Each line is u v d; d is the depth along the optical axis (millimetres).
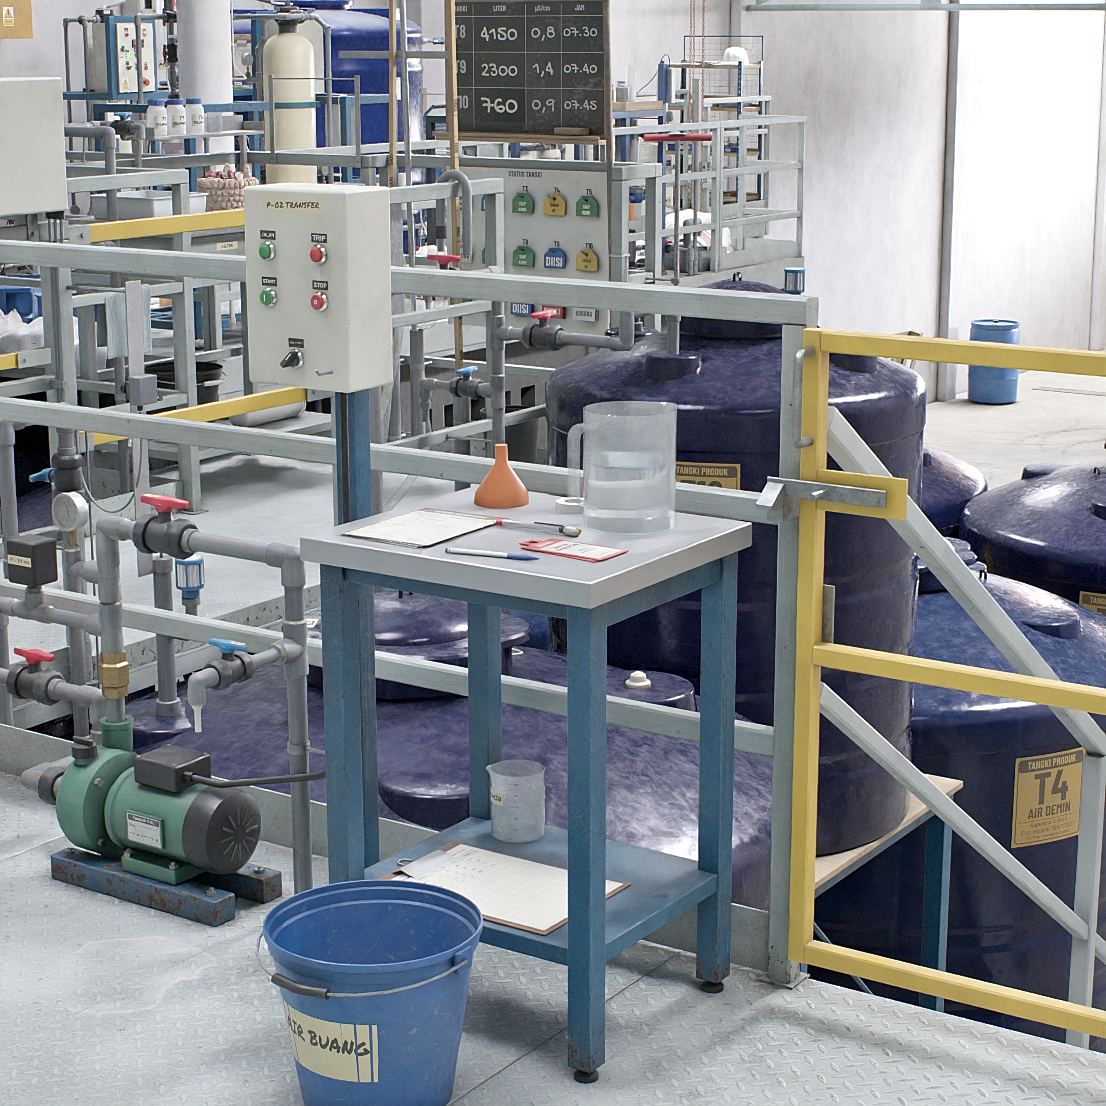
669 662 5860
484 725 3526
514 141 6959
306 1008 2918
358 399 3419
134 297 4737
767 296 3199
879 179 23632
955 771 7329
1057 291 28432
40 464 11132
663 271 13414
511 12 6936
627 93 12876
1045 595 8183
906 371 6095
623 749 4810
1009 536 9844
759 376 5780
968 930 7472
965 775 7336
